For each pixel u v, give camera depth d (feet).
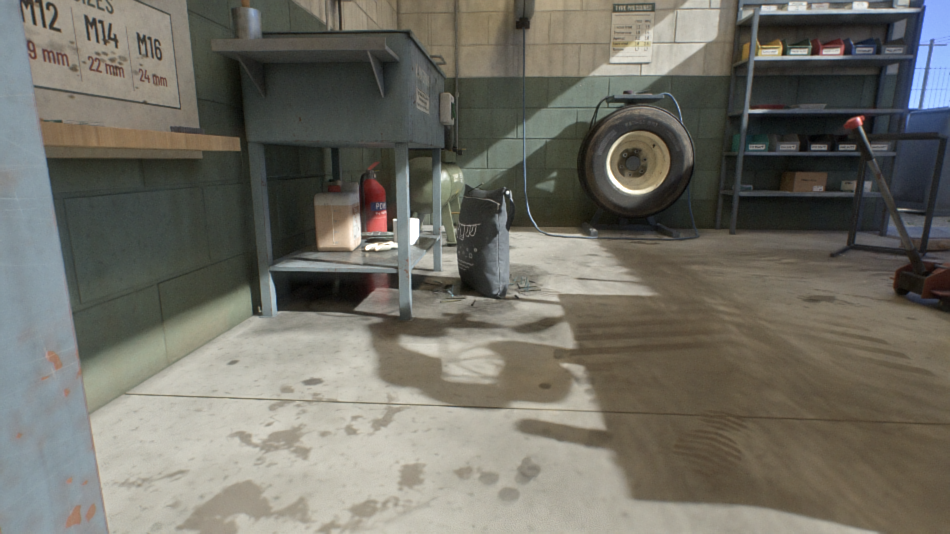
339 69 4.900
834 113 11.293
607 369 4.179
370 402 3.600
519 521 2.419
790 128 12.168
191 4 4.424
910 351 4.600
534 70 12.300
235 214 5.193
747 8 11.709
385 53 4.462
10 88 0.627
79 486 0.739
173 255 4.244
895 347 4.698
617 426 3.286
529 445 3.063
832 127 12.098
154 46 3.868
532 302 6.133
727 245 10.302
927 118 15.816
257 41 4.356
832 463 2.893
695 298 6.338
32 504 0.666
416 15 12.230
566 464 2.874
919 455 2.975
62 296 0.705
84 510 0.749
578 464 2.874
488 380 3.963
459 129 12.713
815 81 11.917
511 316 5.561
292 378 3.985
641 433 3.203
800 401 3.636
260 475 2.763
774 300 6.261
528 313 5.694
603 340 4.851
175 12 4.101
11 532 0.638
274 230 6.062
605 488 2.665
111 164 3.568
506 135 12.663
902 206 16.888
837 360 4.386
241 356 4.424
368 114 4.969
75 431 0.730
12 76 0.629
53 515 0.697
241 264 5.323
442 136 7.227
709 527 2.385
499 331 5.074
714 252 9.512
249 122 5.068
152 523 2.397
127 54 3.598
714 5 11.734
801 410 3.505
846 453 2.992
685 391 3.787
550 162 12.724
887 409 3.524
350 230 6.164
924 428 3.275
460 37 12.265
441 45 12.342
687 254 9.300
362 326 5.210
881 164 12.193
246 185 5.400
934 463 2.896
